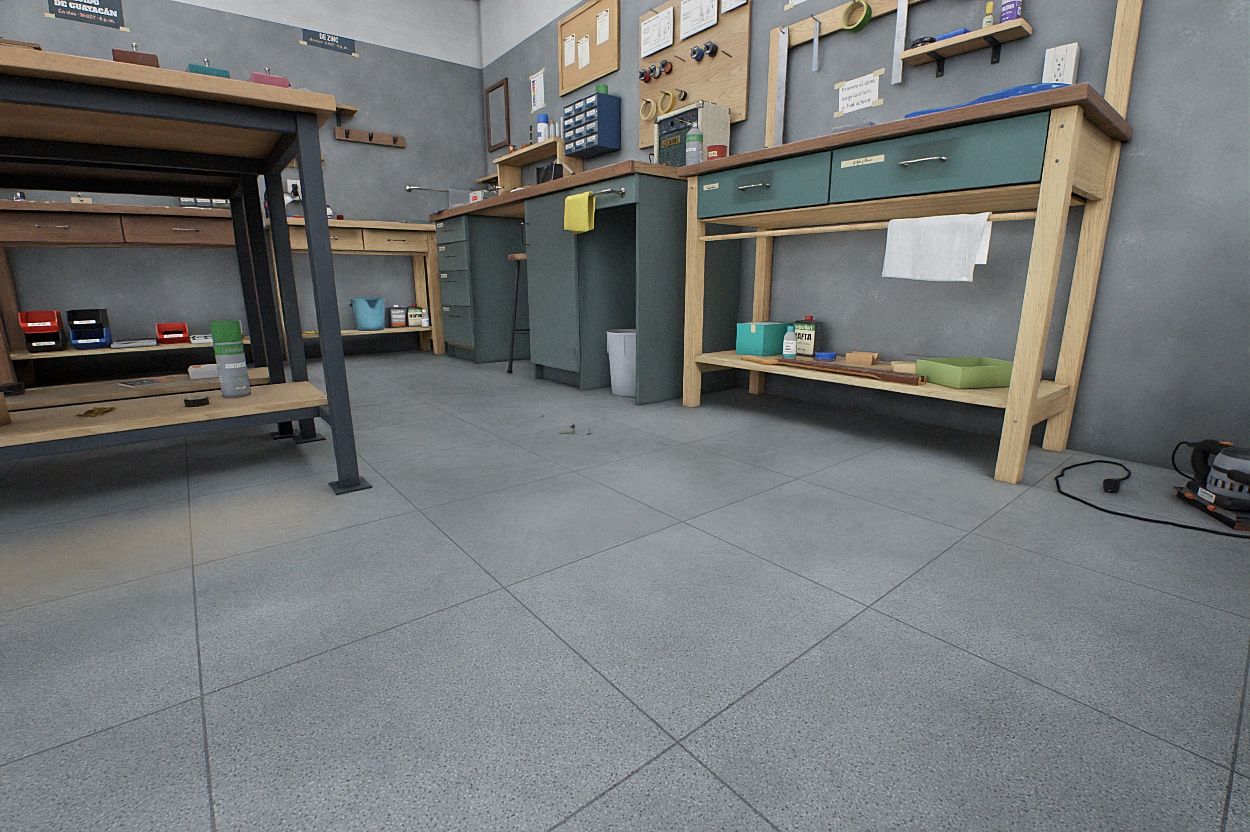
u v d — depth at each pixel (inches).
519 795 20.34
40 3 99.22
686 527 43.23
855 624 30.73
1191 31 49.30
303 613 31.69
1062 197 45.59
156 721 23.43
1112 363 58.48
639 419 77.46
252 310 79.86
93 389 60.95
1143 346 56.20
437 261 144.24
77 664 26.87
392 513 45.80
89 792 19.86
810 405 86.22
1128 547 39.20
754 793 20.41
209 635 29.50
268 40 123.20
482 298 129.02
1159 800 19.50
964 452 62.09
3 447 41.23
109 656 27.56
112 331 116.19
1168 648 28.02
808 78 80.37
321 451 62.77
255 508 46.65
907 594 33.66
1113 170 54.42
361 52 135.47
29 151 47.59
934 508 46.60
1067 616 31.08
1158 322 54.95
